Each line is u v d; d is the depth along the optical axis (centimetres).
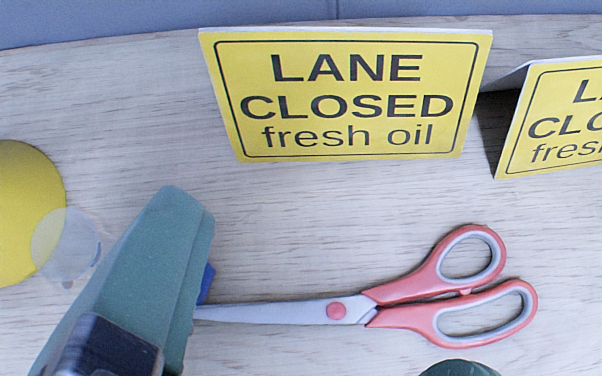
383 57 26.8
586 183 37.4
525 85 28.0
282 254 31.0
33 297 26.0
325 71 26.9
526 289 32.7
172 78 32.8
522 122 30.8
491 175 35.9
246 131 29.7
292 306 29.3
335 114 29.9
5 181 24.9
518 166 35.1
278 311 28.9
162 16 32.7
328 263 31.5
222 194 31.3
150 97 32.0
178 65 33.2
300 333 29.7
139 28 33.3
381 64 27.2
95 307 5.4
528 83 27.9
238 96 27.2
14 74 29.9
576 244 35.7
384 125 31.5
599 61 28.0
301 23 36.4
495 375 12.7
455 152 35.2
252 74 26.1
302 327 29.8
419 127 32.3
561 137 33.5
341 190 33.2
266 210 31.6
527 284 32.9
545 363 32.5
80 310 6.1
